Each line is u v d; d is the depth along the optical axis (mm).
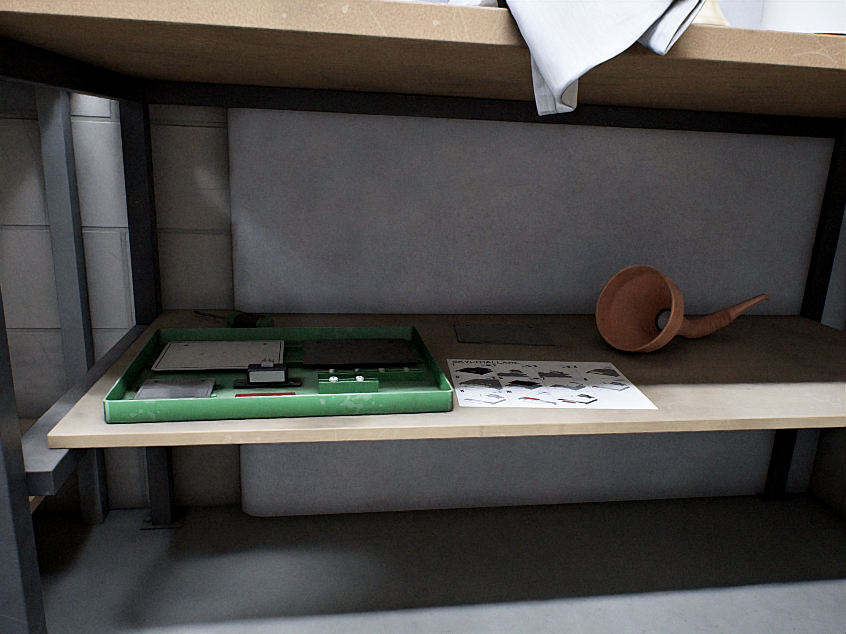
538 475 1442
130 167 1128
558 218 1290
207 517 1357
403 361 972
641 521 1413
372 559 1245
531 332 1191
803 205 1362
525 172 1255
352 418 796
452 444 1389
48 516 1335
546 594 1168
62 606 1085
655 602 1160
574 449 1438
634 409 863
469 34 559
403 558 1252
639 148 1276
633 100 1080
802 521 1440
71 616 1064
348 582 1177
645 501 1495
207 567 1200
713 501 1508
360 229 1237
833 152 1337
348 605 1119
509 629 1079
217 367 917
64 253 1169
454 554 1271
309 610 1103
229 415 773
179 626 1053
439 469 1401
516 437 1408
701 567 1264
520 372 984
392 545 1291
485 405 853
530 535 1345
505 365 1012
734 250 1366
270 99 1137
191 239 1242
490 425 797
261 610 1097
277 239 1219
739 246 1366
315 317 1238
